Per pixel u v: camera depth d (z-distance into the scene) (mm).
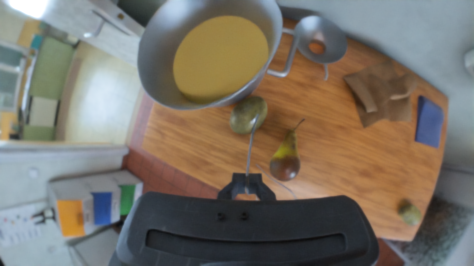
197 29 392
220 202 121
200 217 106
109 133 1588
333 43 333
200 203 118
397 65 327
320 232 92
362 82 341
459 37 112
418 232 510
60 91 1983
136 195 1366
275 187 374
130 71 1578
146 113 1480
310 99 372
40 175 532
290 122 377
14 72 890
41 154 540
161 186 1401
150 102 1479
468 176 481
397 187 310
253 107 325
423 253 379
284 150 332
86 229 747
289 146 335
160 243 84
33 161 475
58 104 2010
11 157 288
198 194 1327
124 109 1553
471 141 311
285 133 378
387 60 334
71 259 694
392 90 291
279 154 329
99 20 318
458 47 131
